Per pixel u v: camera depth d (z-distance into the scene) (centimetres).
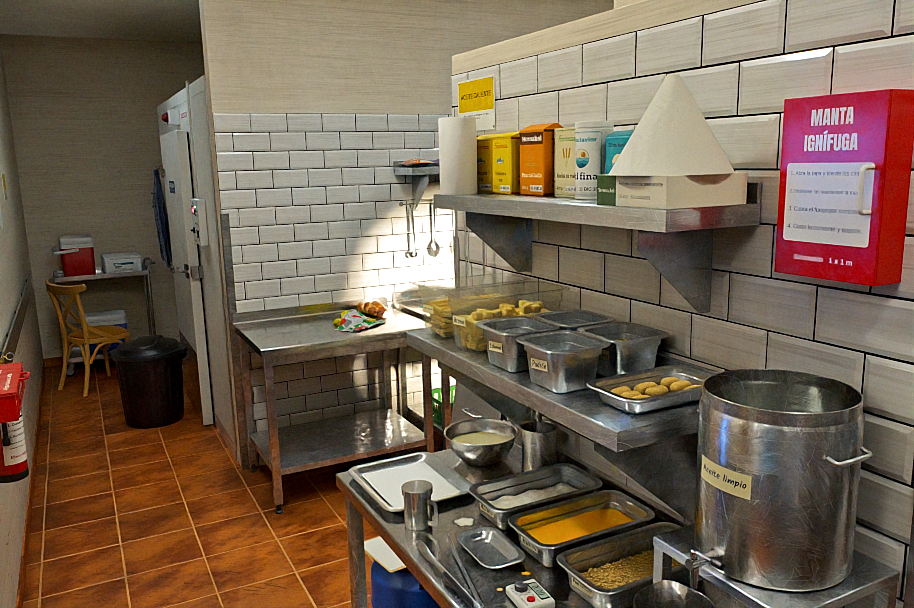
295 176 427.8
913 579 124.6
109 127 674.5
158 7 537.2
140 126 685.9
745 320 150.6
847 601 119.4
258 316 429.5
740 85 145.5
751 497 119.1
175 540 360.2
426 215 469.7
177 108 515.7
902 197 117.6
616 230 183.1
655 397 142.3
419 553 171.6
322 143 431.9
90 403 573.3
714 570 126.8
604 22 179.7
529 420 213.2
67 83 654.1
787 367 142.7
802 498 116.2
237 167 412.5
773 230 142.6
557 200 170.2
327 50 425.3
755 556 120.3
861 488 131.5
